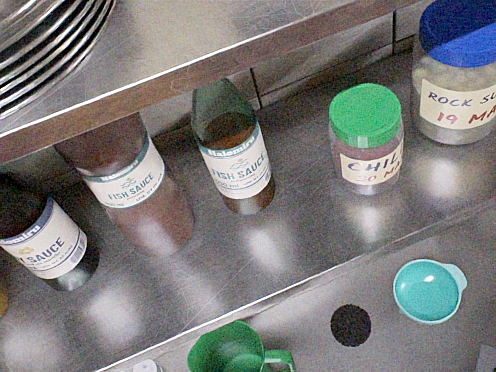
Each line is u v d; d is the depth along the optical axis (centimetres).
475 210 59.4
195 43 31.5
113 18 34.4
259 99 72.4
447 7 57.5
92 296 59.6
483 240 115.9
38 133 30.2
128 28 33.4
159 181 53.6
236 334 99.7
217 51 30.8
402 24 71.6
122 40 32.8
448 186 60.7
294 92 73.5
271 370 99.5
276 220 61.7
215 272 58.9
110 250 62.9
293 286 56.6
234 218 62.8
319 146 67.3
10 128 29.6
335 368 104.7
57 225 53.8
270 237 60.5
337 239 59.0
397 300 105.4
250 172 56.5
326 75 73.4
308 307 113.1
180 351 111.9
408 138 65.8
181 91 31.8
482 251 114.4
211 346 98.3
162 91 31.3
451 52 53.5
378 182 59.4
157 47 31.8
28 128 29.7
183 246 61.6
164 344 55.2
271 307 114.5
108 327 57.0
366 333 105.6
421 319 105.6
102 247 63.4
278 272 57.7
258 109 73.3
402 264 115.6
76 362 55.3
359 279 115.1
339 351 106.6
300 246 59.2
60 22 29.9
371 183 59.4
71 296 60.1
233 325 96.5
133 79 30.4
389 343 106.0
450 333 105.2
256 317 113.7
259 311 113.7
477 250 114.7
